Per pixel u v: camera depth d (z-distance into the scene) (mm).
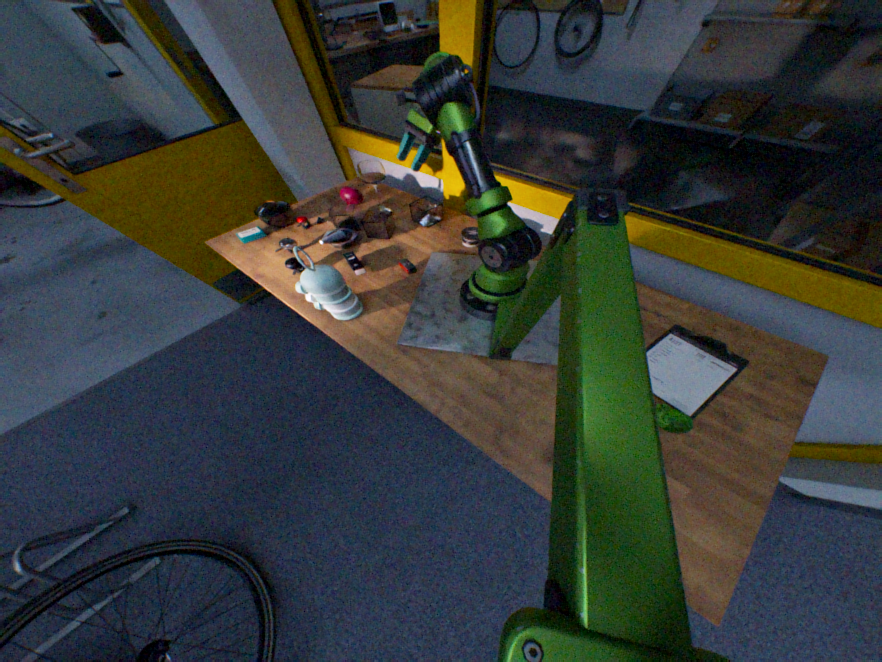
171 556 1017
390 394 1344
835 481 853
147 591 964
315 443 1226
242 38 792
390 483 1124
